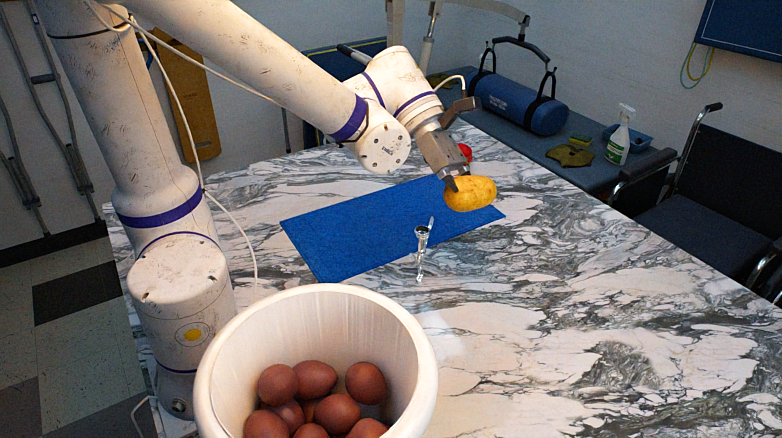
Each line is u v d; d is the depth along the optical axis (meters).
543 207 1.495
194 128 2.669
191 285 0.794
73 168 2.445
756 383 0.989
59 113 2.358
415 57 3.324
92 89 0.764
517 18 2.451
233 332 0.680
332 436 0.830
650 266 1.278
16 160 2.354
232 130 2.877
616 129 2.528
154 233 0.908
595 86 2.721
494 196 0.974
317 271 1.253
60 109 2.353
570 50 2.787
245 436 0.694
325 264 1.275
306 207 1.490
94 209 2.595
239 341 0.695
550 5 2.808
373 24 3.036
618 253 1.321
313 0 2.763
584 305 1.166
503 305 1.165
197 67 2.530
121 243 1.347
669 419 0.925
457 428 0.912
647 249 1.334
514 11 2.419
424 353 0.652
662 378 1.000
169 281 0.801
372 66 1.001
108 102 0.779
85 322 2.245
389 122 0.848
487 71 2.876
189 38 0.675
